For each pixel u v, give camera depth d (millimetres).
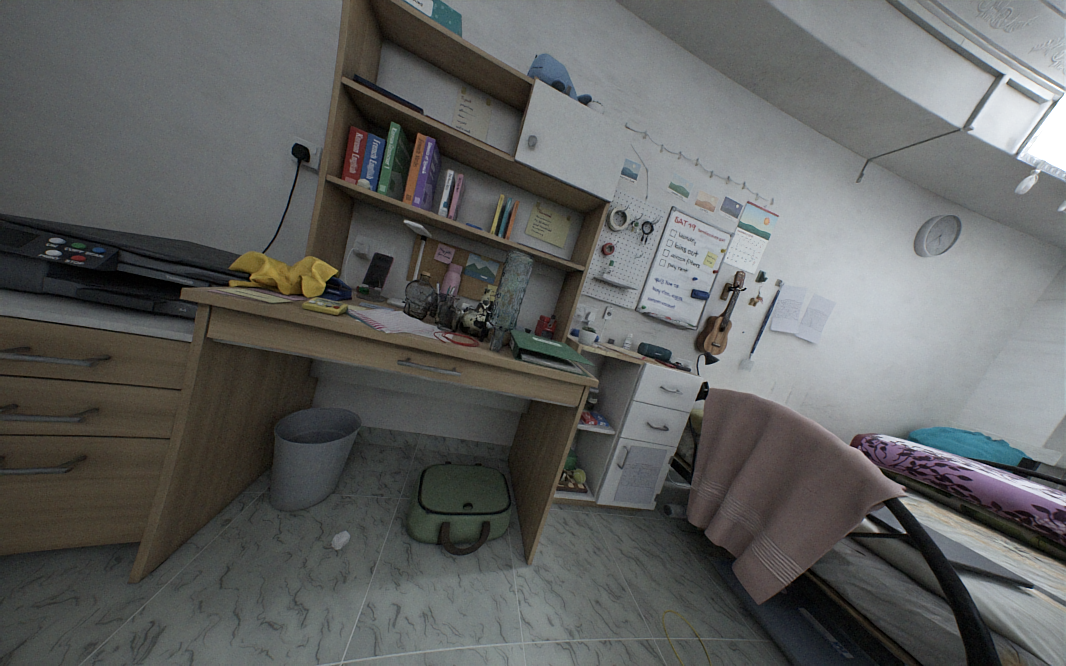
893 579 799
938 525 1271
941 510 1472
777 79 1351
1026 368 2176
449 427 1405
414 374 753
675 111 1366
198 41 969
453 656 703
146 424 703
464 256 1248
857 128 1504
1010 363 2223
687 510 1260
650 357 1469
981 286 2085
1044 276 2178
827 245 1739
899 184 1762
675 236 1485
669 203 1450
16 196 958
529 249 1093
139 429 702
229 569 754
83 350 656
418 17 921
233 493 897
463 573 882
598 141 1055
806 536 895
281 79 1021
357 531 915
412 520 929
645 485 1331
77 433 682
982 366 2260
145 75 960
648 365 1209
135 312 724
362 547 873
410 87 1092
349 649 670
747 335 1738
